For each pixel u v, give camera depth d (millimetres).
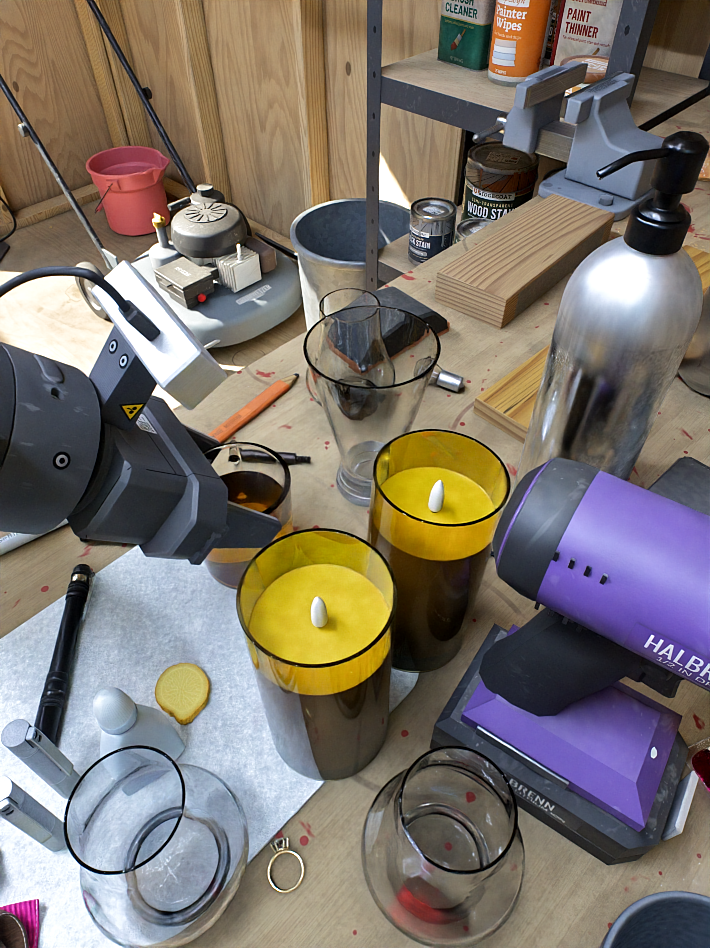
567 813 341
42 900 347
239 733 406
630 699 346
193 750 399
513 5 1132
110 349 319
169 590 477
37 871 356
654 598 226
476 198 1535
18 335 2230
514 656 326
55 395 296
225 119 2472
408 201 2049
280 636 319
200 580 483
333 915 344
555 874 356
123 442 330
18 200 2769
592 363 390
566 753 331
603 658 279
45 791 384
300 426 600
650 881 353
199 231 1991
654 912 298
